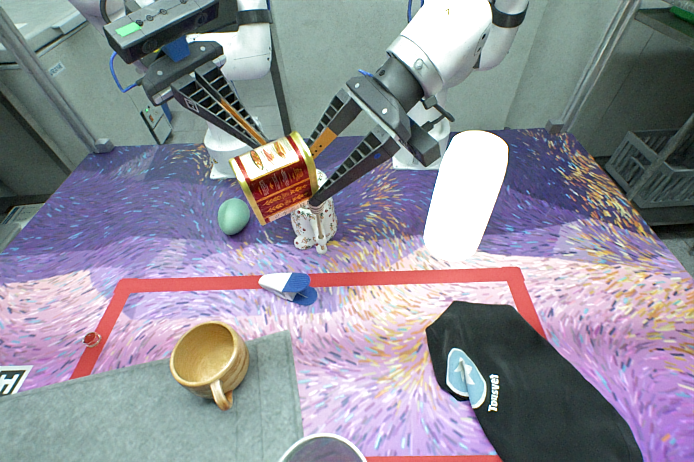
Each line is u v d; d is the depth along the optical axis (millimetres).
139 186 755
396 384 448
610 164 1590
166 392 452
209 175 771
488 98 1440
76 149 1526
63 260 619
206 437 414
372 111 390
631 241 591
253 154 349
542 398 419
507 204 666
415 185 717
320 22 1185
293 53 1261
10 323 535
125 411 438
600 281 540
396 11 1170
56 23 1395
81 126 800
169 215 687
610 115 1625
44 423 432
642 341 472
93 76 1596
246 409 433
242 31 561
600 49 679
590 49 1379
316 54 1268
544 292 531
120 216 692
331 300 538
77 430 425
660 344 468
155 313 536
